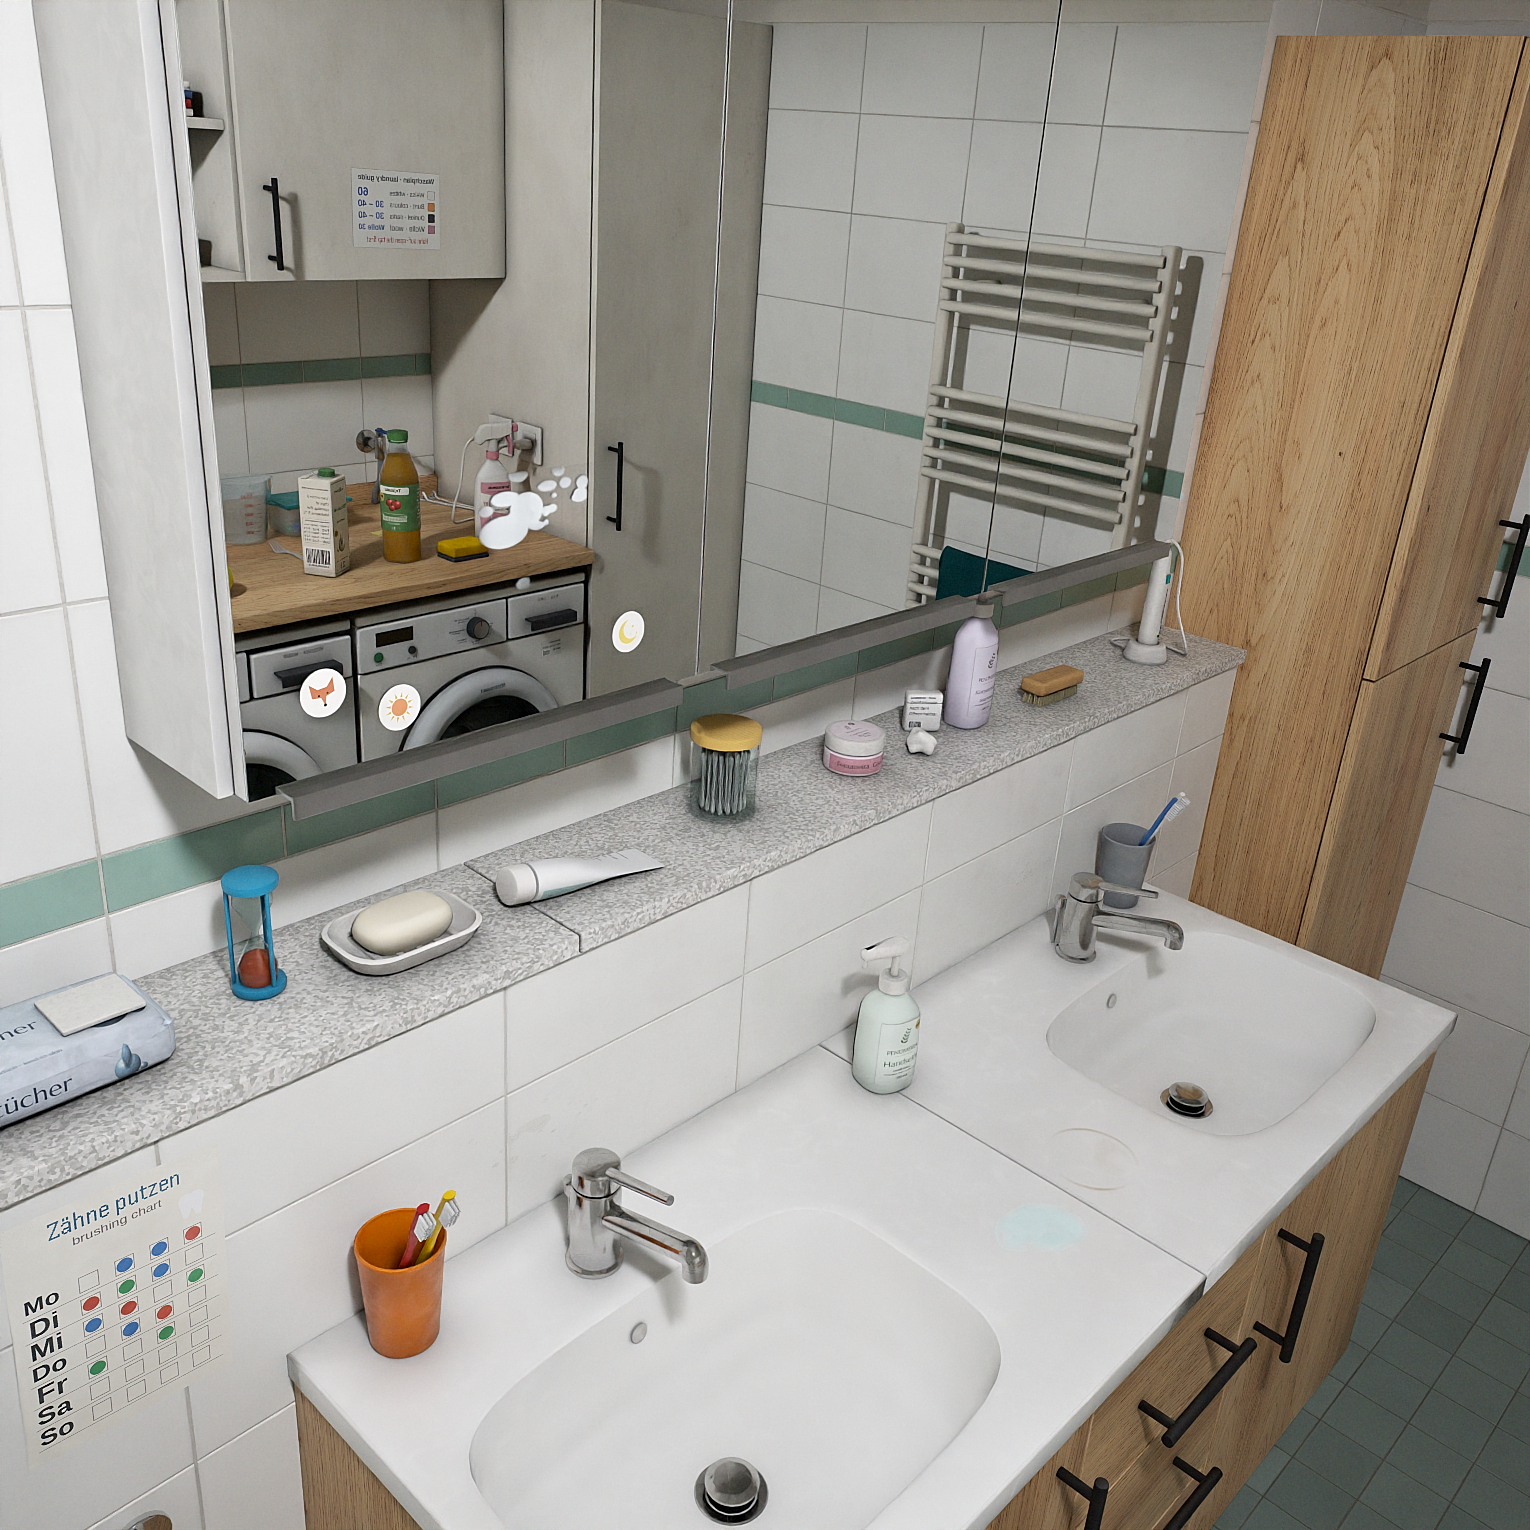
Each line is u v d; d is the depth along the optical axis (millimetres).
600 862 1327
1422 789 2440
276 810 1177
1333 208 1946
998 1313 1240
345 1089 1106
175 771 1099
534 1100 1273
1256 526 2132
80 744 1037
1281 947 1864
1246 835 2271
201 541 905
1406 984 2690
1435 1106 2710
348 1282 1176
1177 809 1839
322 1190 1123
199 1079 1019
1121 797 1973
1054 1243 1323
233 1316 1098
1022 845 1803
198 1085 1012
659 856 1379
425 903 1192
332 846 1229
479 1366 1149
